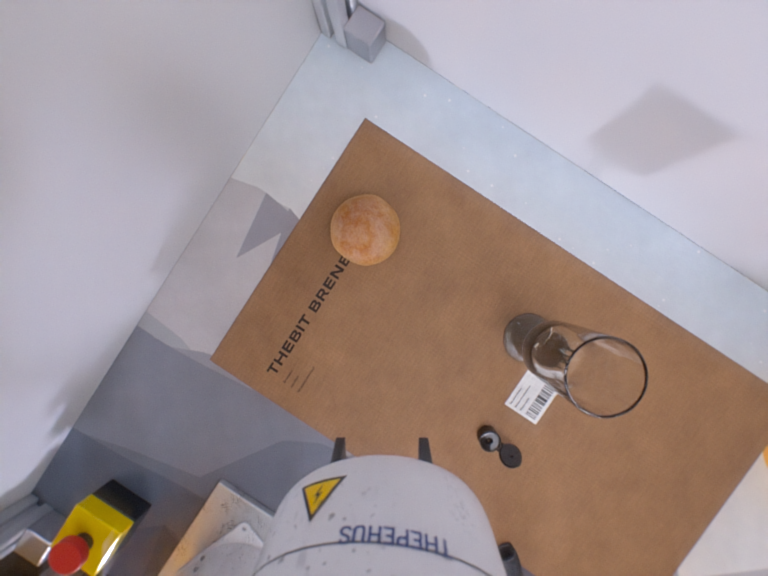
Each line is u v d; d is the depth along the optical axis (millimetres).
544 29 292
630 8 238
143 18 245
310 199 449
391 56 441
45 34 202
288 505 105
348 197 444
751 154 282
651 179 381
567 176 441
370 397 451
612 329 442
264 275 449
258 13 333
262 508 455
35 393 366
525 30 304
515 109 412
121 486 462
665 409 443
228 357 453
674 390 442
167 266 442
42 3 193
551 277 441
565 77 325
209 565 414
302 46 423
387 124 444
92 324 382
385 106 443
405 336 447
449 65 411
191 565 445
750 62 224
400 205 442
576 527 450
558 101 358
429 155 444
